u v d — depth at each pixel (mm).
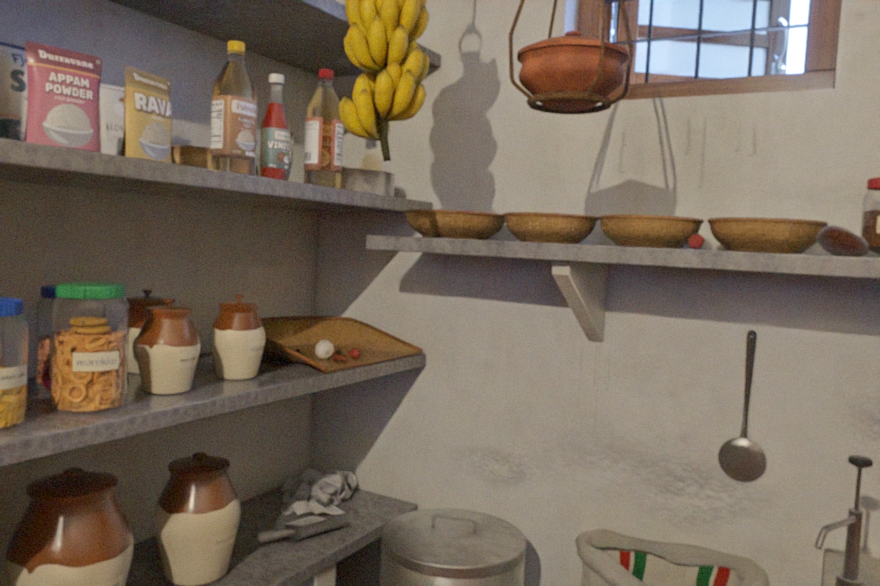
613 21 1907
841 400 1500
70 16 1452
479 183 1905
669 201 1661
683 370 1657
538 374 1836
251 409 1987
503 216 1639
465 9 1910
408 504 2019
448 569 1531
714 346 1622
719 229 1392
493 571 1552
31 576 1189
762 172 1561
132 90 1251
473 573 1535
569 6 1793
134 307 1509
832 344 1505
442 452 1986
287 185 1461
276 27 1650
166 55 1658
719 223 1386
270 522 1843
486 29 1881
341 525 1799
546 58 1068
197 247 1779
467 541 1639
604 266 1706
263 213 1970
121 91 1452
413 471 2035
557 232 1559
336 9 1549
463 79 1919
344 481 2019
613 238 1508
